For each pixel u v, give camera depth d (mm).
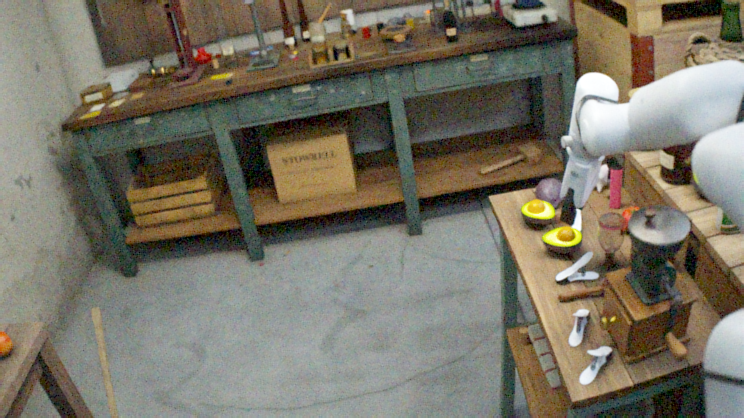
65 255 2884
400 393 1911
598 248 1123
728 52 1012
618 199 1212
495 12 2698
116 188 3457
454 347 2042
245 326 2440
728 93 546
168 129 2625
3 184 2455
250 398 2051
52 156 2928
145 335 2515
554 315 995
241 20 2964
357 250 2762
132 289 2871
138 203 2922
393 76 2451
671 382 826
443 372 1946
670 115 591
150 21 2996
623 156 1314
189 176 3172
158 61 3122
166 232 2894
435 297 2324
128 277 2980
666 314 799
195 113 2585
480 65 2399
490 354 1957
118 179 3431
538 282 1090
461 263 2477
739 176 445
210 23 2981
